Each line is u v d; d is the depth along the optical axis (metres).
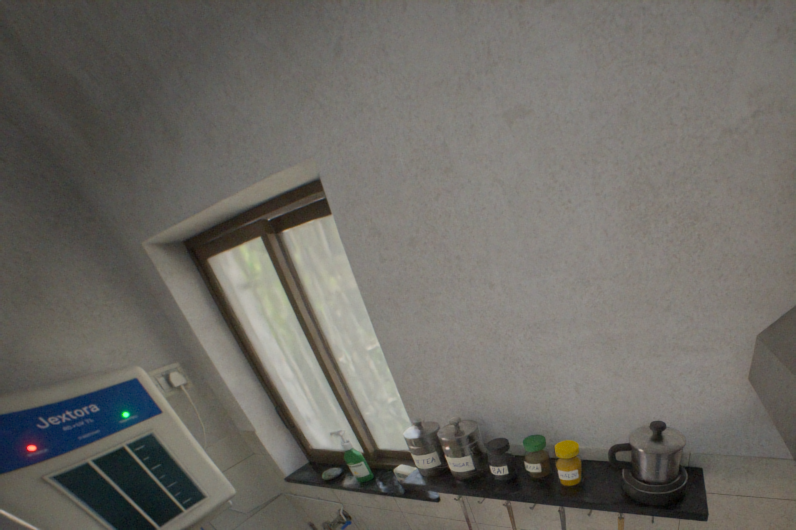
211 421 0.962
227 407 0.987
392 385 0.925
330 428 1.081
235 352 0.929
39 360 0.600
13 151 0.566
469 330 0.612
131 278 0.723
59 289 0.615
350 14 0.356
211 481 0.822
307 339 0.855
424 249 0.538
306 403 1.031
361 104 0.420
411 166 0.462
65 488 0.546
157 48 0.426
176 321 0.807
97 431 0.585
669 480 0.564
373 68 0.390
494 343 0.615
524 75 0.367
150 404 0.673
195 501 0.784
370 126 0.437
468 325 0.606
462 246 0.521
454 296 0.578
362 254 0.568
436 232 0.517
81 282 0.642
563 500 0.608
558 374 0.621
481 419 0.736
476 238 0.509
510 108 0.393
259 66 0.410
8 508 0.491
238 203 0.600
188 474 0.764
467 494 0.671
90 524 0.584
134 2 0.402
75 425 0.553
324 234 0.698
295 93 0.425
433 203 0.490
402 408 0.970
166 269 0.728
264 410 1.038
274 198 0.632
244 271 0.778
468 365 0.659
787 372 0.359
